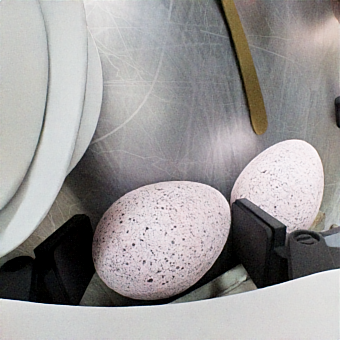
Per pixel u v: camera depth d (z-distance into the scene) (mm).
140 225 72
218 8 95
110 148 103
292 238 54
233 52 108
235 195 115
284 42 117
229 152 130
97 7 77
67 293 58
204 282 169
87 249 83
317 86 140
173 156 117
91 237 91
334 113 159
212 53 104
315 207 91
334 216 229
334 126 165
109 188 110
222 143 125
